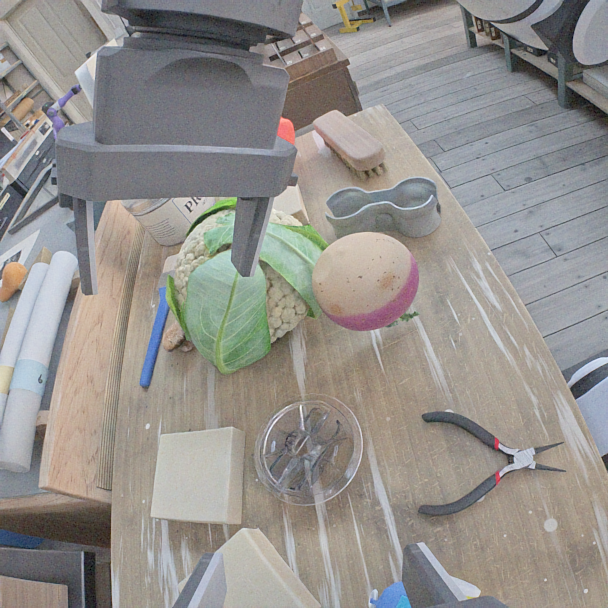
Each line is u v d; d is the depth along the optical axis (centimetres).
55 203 103.8
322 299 30.5
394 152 52.6
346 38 329.6
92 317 51.8
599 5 16.0
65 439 39.4
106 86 12.3
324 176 55.4
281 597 24.9
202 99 14.4
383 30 311.5
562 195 141.3
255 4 11.3
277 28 12.7
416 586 11.7
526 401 28.6
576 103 167.1
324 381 37.2
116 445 42.7
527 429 27.4
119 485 39.2
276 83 15.5
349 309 29.2
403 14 324.1
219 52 12.8
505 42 188.7
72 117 393.4
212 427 39.1
